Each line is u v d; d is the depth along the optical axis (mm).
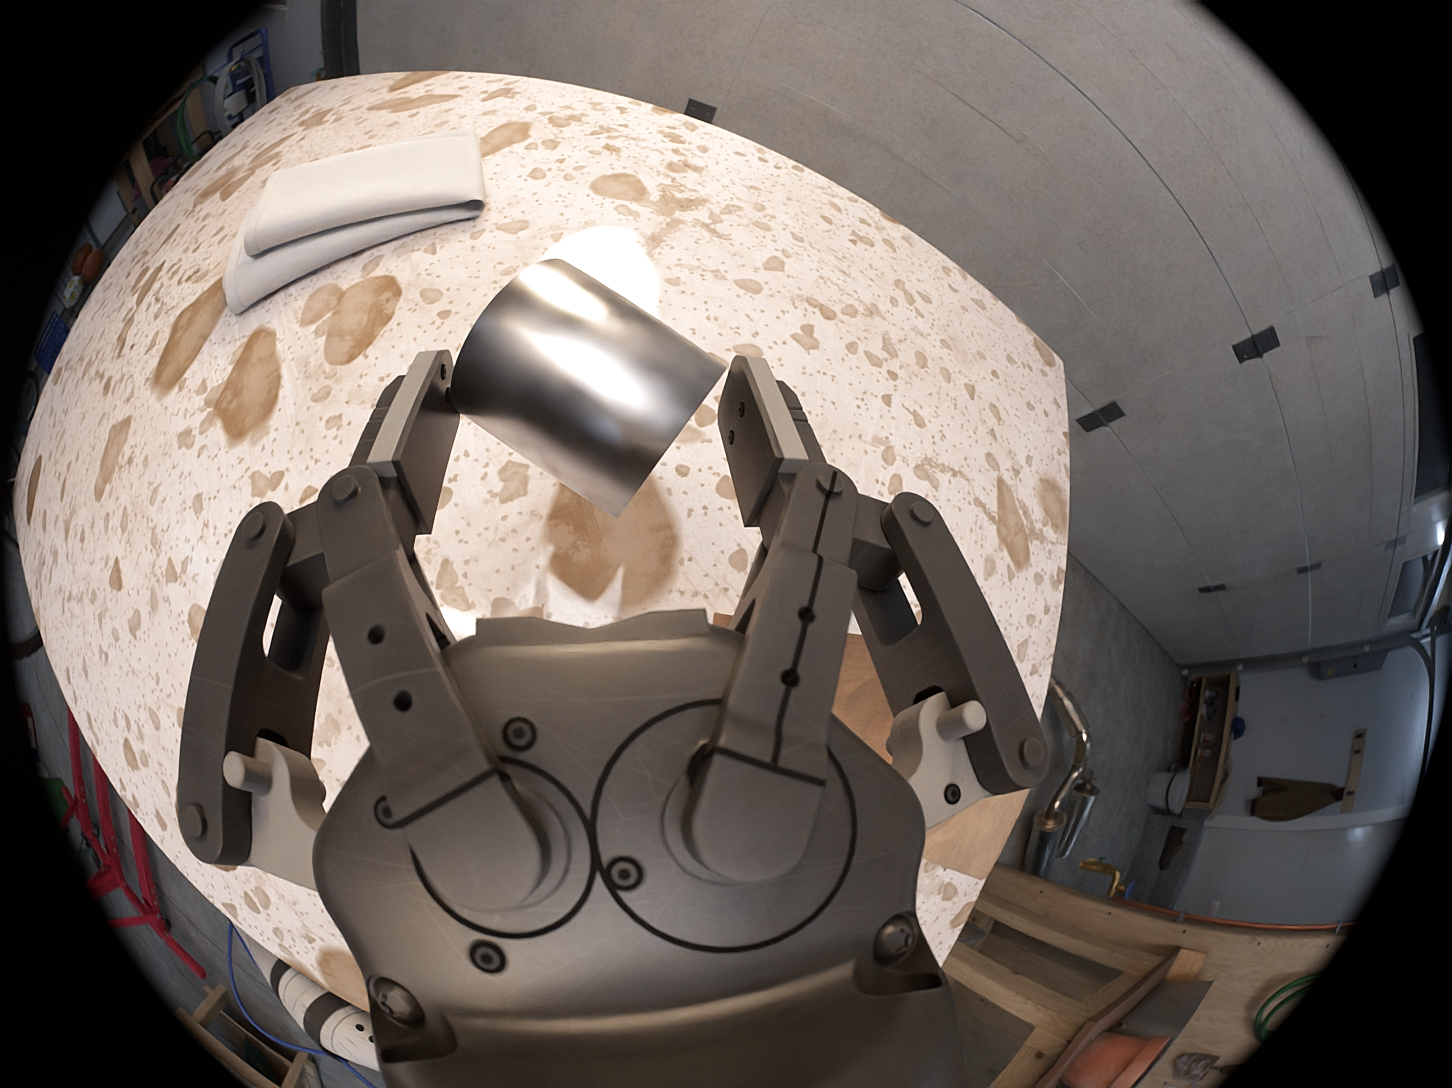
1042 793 1302
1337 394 271
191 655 133
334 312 201
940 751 63
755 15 370
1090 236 533
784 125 605
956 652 67
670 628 59
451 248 237
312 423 191
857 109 523
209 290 150
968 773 62
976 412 363
